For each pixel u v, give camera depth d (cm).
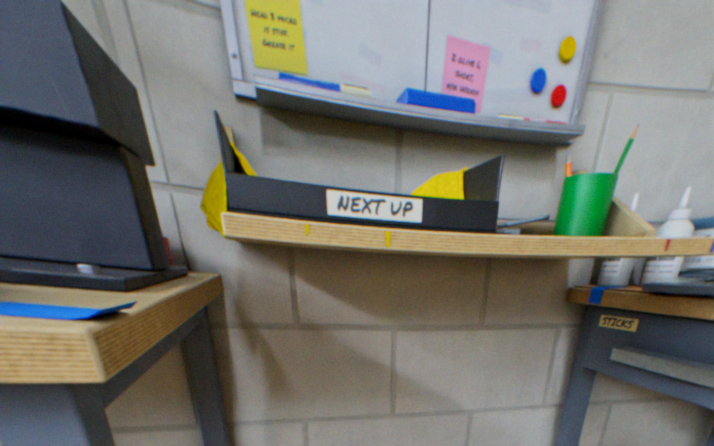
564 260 94.4
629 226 73.7
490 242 44.1
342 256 81.4
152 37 65.0
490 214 43.5
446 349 94.9
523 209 87.6
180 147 69.6
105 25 63.8
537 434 112.1
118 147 43.9
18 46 36.5
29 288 35.9
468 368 98.4
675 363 71.2
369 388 93.5
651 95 86.6
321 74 70.5
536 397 107.2
